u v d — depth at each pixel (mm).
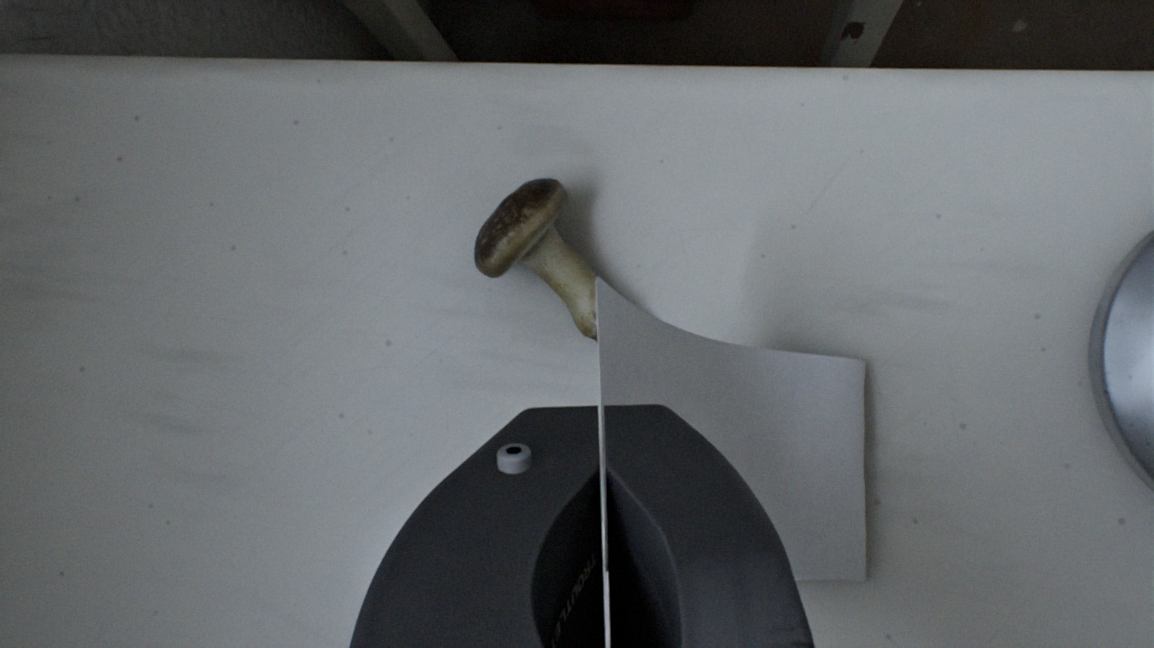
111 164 332
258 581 311
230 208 324
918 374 289
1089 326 284
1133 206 286
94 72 337
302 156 323
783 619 123
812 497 273
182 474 318
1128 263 277
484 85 317
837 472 275
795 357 279
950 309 290
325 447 312
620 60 1193
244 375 318
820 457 275
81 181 333
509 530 140
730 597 126
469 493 150
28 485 325
